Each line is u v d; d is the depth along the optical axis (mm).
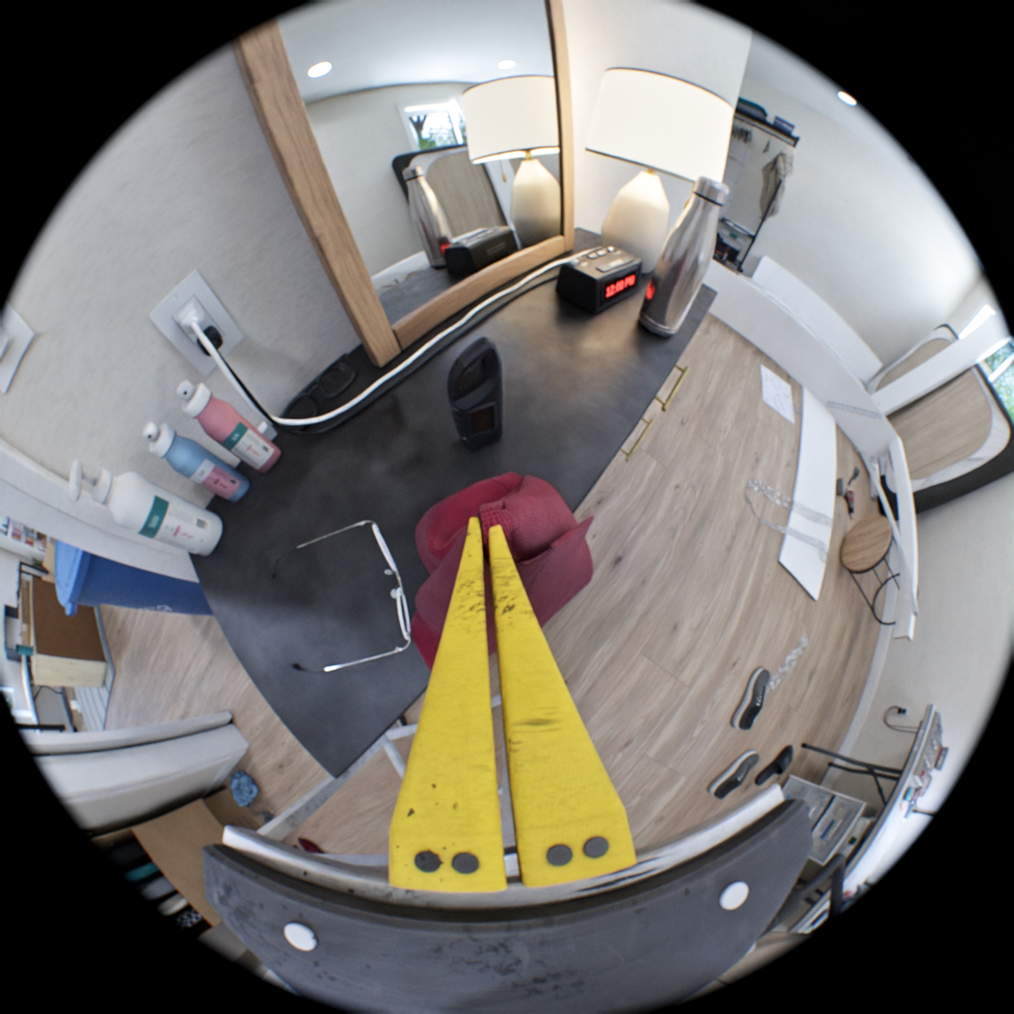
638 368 361
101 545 148
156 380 167
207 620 966
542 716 50
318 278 274
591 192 500
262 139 77
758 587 1013
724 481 1192
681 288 292
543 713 51
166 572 271
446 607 191
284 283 241
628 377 355
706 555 1076
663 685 906
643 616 1006
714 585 1031
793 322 1205
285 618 254
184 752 429
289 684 229
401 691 234
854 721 613
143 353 136
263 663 234
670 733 830
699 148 160
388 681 237
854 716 638
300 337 315
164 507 190
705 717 838
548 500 164
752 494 1168
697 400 1356
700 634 966
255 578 268
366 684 235
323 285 288
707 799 675
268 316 254
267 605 258
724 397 1374
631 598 1031
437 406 338
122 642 817
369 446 322
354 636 251
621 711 882
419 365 358
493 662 964
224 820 432
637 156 213
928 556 565
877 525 784
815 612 937
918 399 727
